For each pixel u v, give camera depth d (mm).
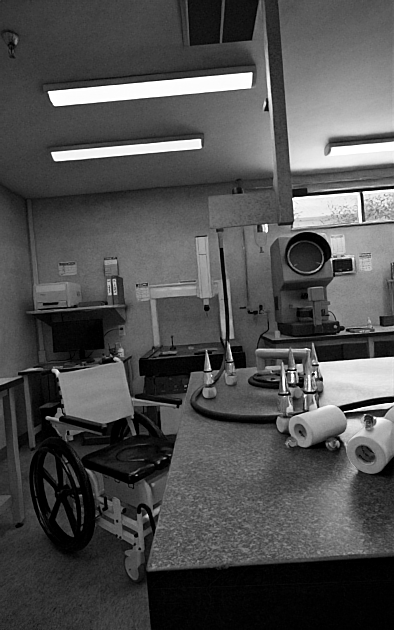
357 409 654
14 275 3564
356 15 1728
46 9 1561
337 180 3792
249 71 2019
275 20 1059
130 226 3893
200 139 2760
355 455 420
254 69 2018
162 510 370
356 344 3781
